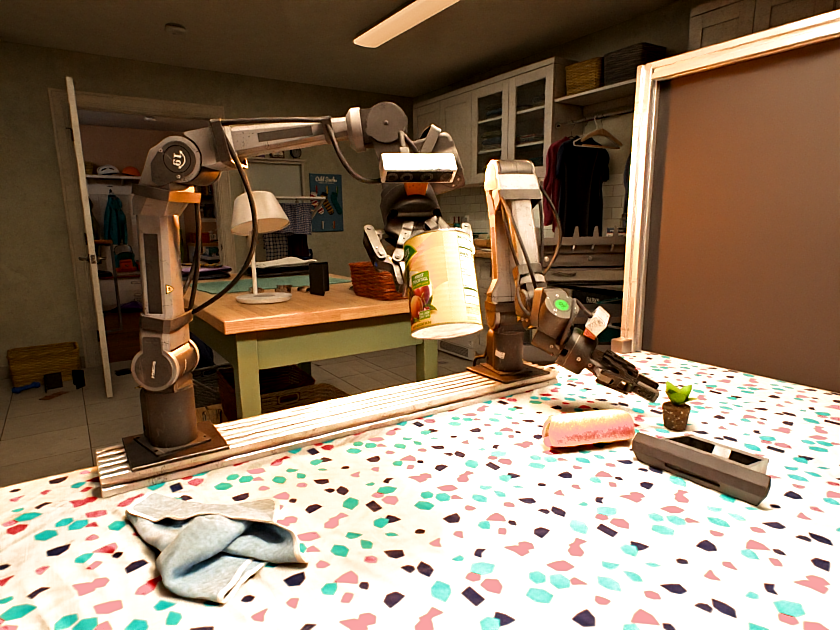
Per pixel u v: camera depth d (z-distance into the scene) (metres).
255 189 4.993
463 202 5.229
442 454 0.837
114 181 7.491
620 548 0.598
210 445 0.795
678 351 1.380
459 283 0.550
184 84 4.567
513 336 1.122
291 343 1.683
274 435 0.843
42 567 0.582
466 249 0.569
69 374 4.107
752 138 1.184
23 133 4.044
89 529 0.650
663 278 1.392
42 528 0.655
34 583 0.557
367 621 0.494
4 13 3.405
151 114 4.501
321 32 3.742
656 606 0.510
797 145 1.117
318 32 3.741
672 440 0.812
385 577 0.553
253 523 0.636
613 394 1.109
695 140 1.287
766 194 1.173
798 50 1.099
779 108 1.136
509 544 0.606
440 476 0.766
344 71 4.721
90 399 3.670
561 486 0.734
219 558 0.581
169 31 3.588
